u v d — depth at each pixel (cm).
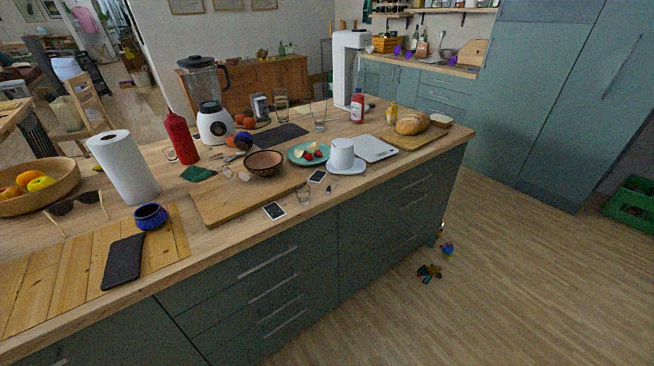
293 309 108.4
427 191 129.6
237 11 338.5
